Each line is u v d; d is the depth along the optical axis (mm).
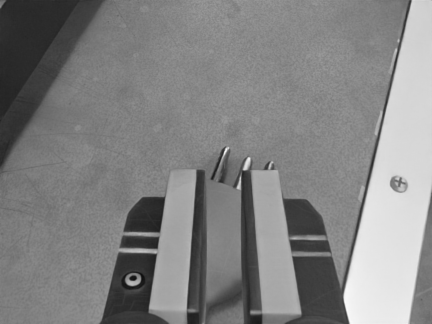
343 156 251
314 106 267
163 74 282
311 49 285
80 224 241
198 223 95
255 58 284
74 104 275
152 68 285
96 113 271
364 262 224
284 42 289
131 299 85
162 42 294
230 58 285
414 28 289
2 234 240
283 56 284
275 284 82
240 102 270
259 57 285
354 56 281
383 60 279
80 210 244
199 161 254
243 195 101
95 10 309
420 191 239
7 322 220
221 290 207
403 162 247
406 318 212
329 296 85
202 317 91
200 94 274
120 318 76
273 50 286
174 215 97
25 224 242
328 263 91
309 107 266
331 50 284
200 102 272
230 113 267
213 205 223
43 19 257
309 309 82
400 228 231
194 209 98
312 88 272
